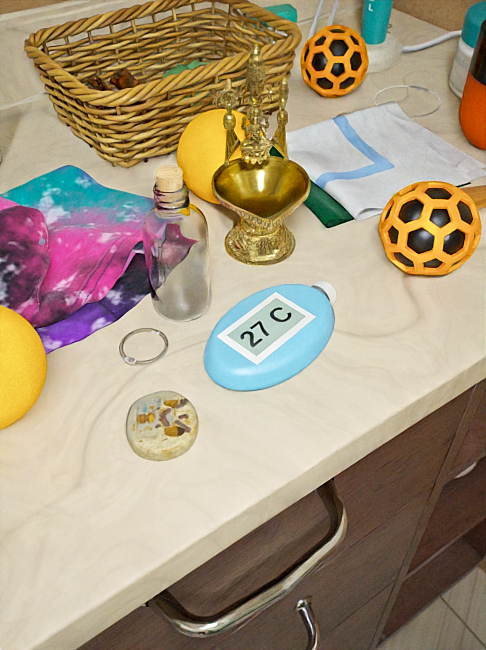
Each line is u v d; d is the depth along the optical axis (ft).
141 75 2.158
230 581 1.415
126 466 1.079
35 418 1.152
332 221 1.560
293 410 1.159
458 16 2.356
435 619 3.597
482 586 3.725
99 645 1.209
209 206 1.617
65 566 0.959
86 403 1.175
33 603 0.922
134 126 1.633
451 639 3.524
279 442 1.110
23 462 1.087
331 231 1.538
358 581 2.113
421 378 1.209
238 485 1.051
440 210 1.290
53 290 1.350
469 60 1.915
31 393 1.063
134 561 0.963
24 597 0.928
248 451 1.097
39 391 1.094
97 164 1.763
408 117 1.903
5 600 0.926
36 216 1.362
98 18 1.883
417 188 1.325
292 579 1.196
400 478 1.695
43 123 1.928
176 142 1.772
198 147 1.466
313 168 1.652
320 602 1.987
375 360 1.243
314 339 1.190
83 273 1.367
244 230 1.445
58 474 1.070
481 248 1.485
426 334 1.291
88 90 1.543
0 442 1.117
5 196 1.593
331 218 1.525
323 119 1.932
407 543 2.196
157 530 0.997
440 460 1.813
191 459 1.087
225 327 1.210
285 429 1.129
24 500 1.037
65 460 1.089
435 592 3.320
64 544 0.983
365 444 1.161
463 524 2.741
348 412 1.154
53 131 1.893
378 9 2.065
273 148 1.781
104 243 1.424
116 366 1.238
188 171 1.503
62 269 1.401
